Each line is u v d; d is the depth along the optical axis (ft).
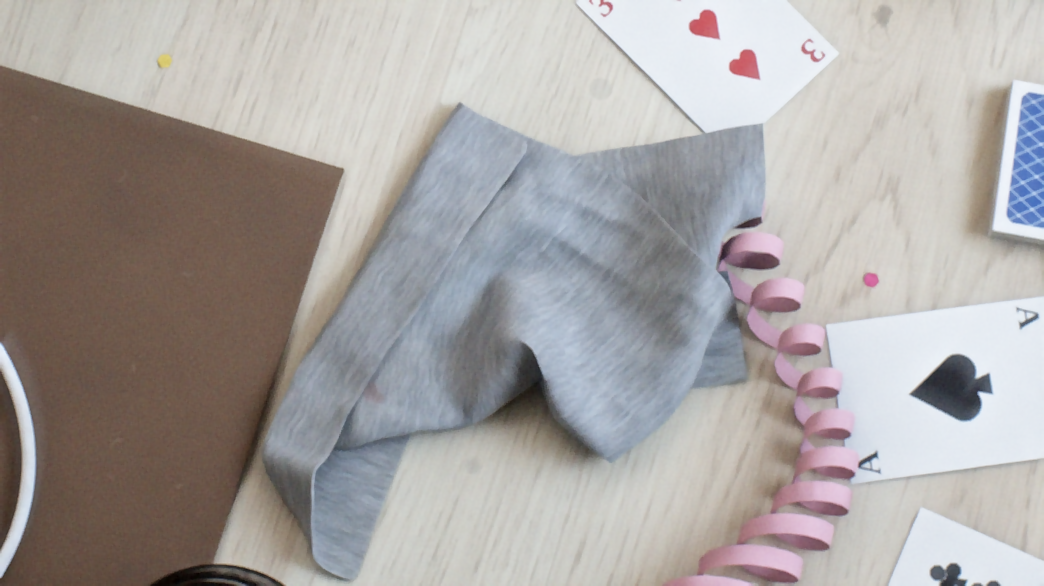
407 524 3.068
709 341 3.128
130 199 3.190
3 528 3.056
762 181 3.093
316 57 3.262
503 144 3.195
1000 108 3.231
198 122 3.235
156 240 3.172
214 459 3.082
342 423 3.058
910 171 3.205
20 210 3.186
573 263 3.159
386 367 3.086
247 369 3.118
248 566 3.053
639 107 3.236
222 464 3.080
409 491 3.081
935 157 3.211
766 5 3.274
